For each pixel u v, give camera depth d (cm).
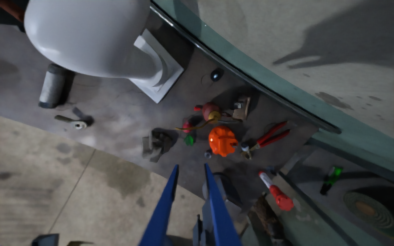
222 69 43.4
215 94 45.5
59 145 146.9
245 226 177.5
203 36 33.3
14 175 153.3
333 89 25.0
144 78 31.1
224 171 53.6
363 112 28.1
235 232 7.8
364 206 88.5
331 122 42.5
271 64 26.7
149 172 158.3
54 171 153.8
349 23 13.9
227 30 24.3
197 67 43.1
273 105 46.8
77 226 171.3
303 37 17.3
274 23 17.4
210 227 44.0
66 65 16.1
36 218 166.1
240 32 22.6
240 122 48.3
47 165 151.9
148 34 39.2
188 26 33.9
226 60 38.8
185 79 44.0
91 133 48.6
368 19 13.2
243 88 45.1
